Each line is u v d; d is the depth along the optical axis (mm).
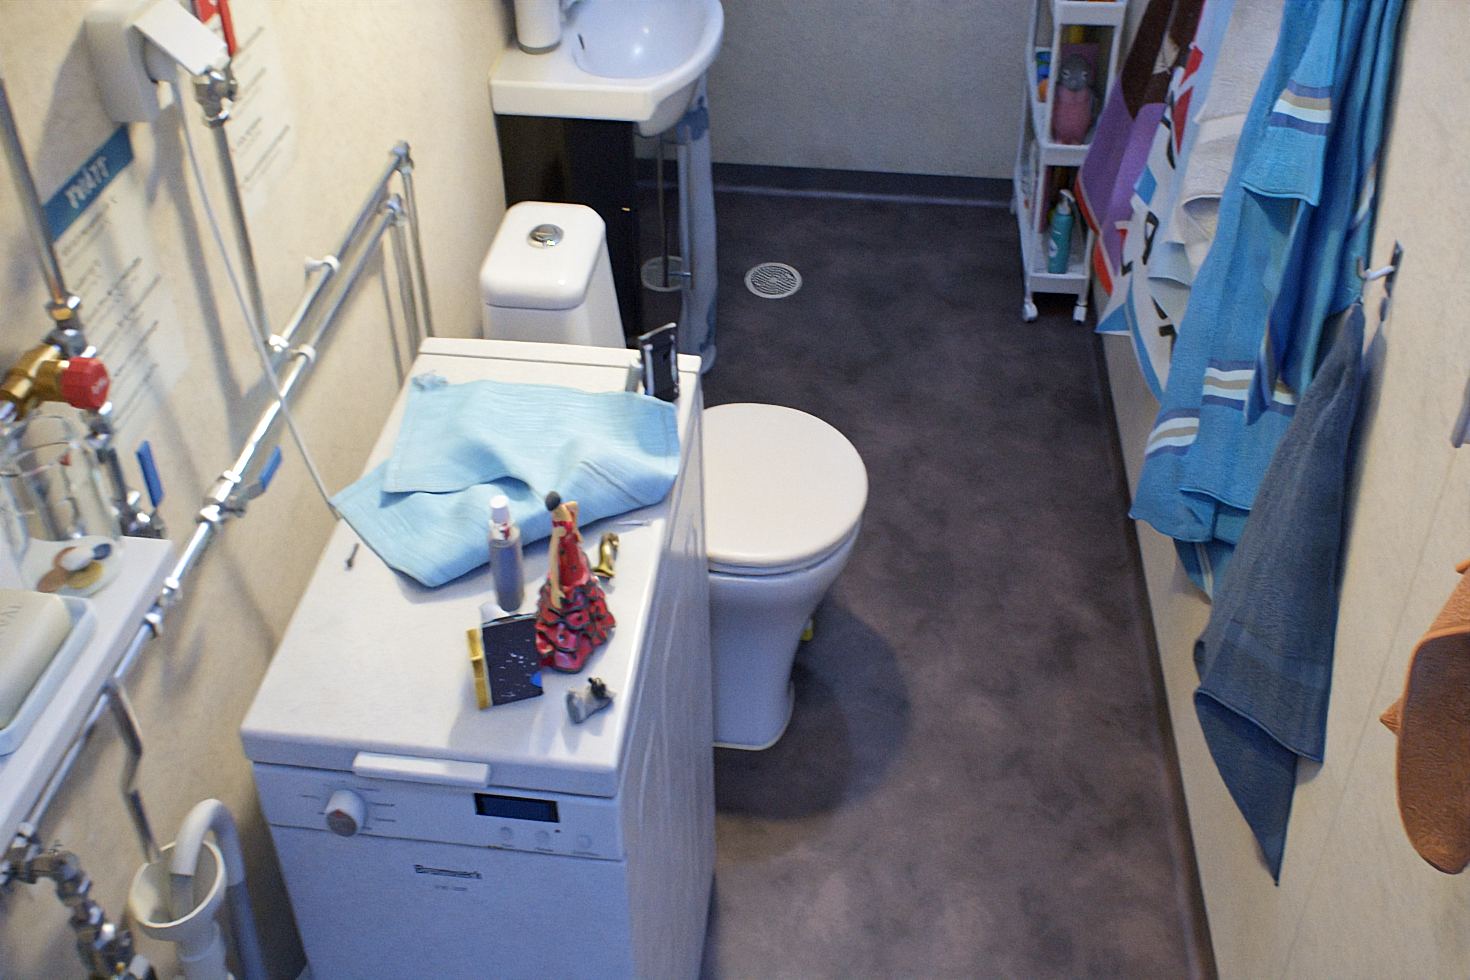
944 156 3795
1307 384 1618
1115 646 2569
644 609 1357
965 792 2316
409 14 1812
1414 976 1306
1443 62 1337
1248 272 1827
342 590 1378
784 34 3664
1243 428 1878
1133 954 2086
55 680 796
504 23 2269
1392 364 1432
